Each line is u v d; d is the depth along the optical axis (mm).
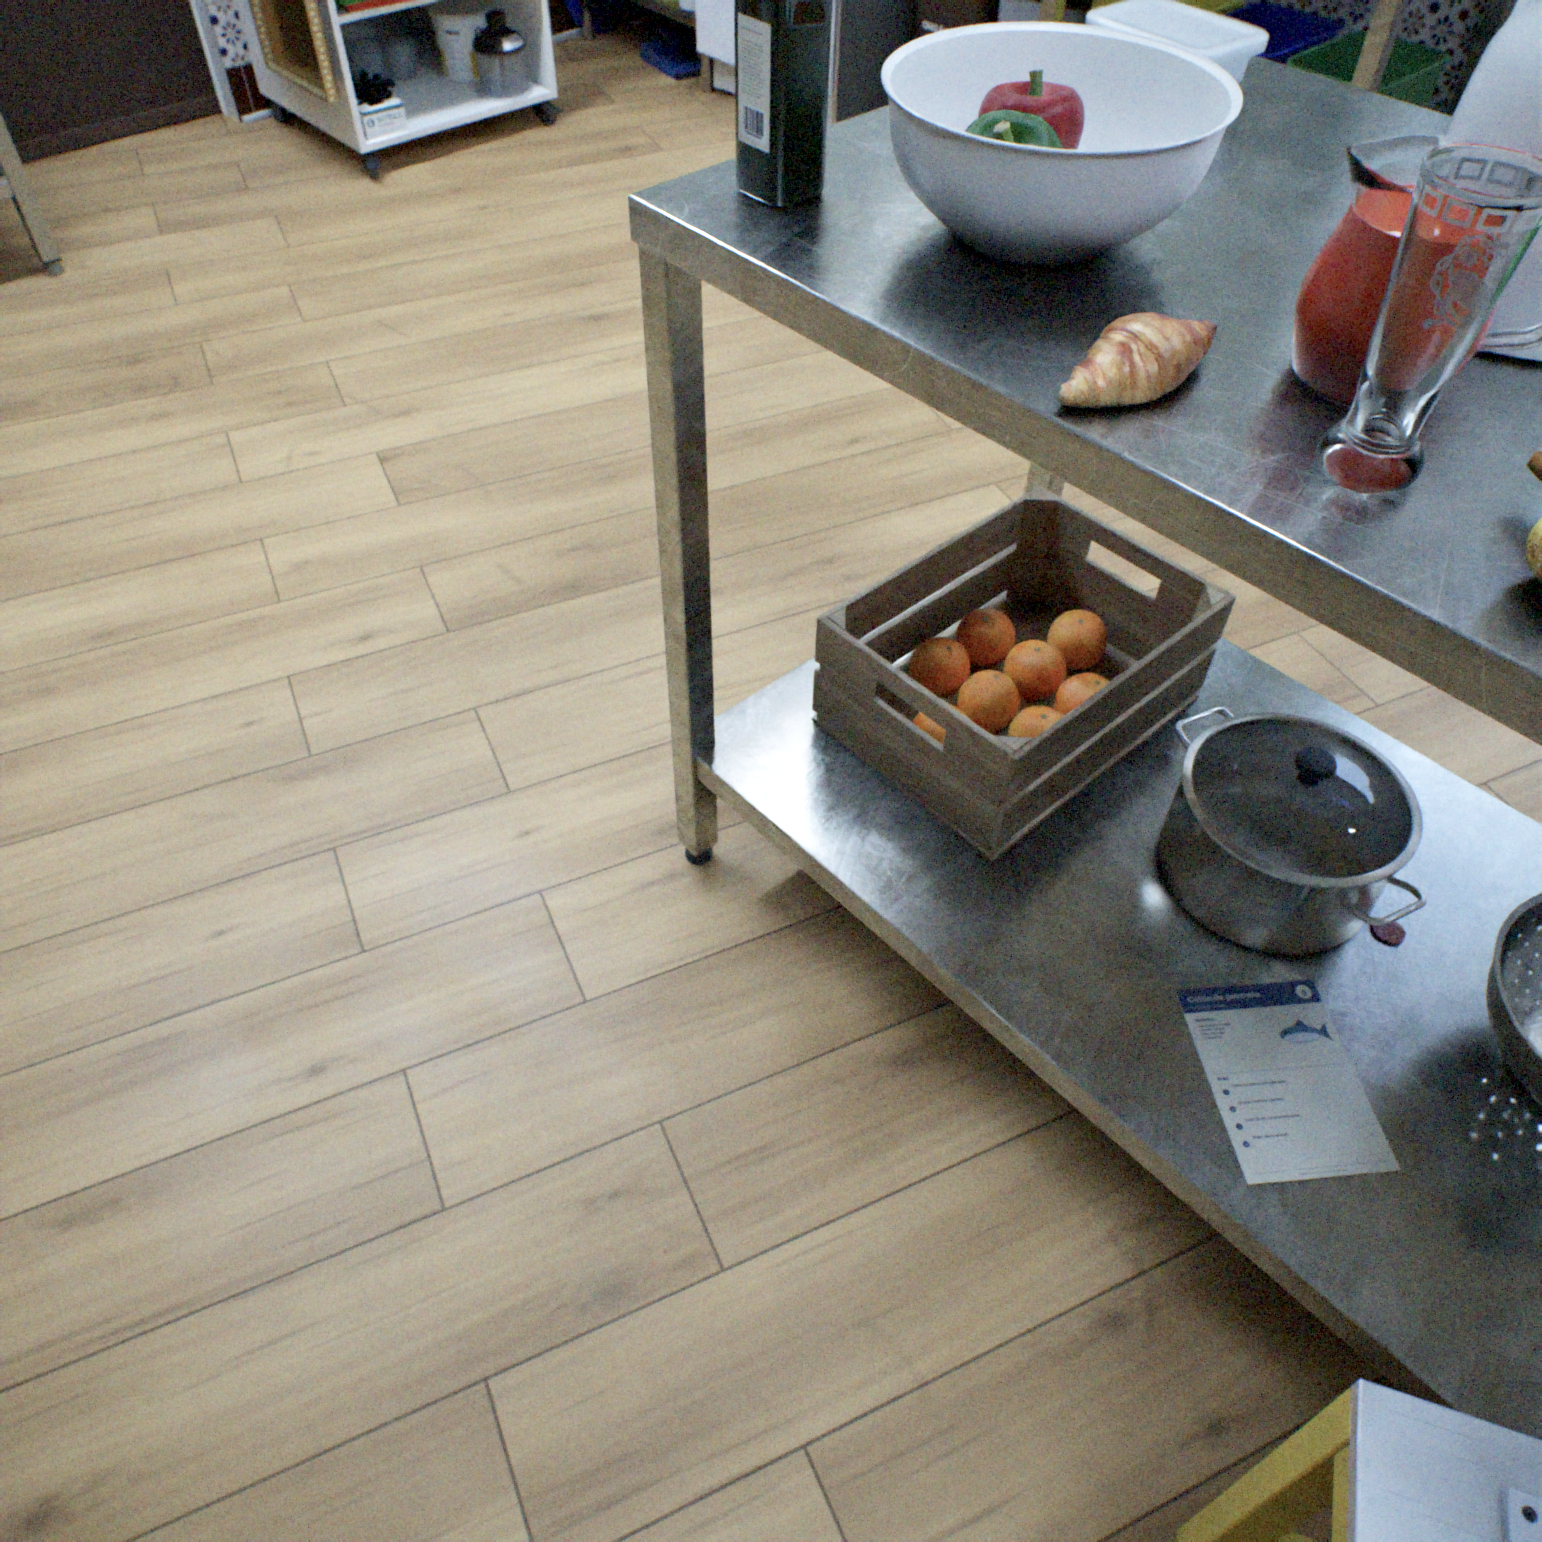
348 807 1721
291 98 3216
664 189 1025
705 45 3403
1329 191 1037
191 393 2444
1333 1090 1199
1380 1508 738
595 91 3568
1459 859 1399
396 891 1624
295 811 1715
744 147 988
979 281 921
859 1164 1376
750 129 972
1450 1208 1123
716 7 3301
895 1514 1146
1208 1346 1250
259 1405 1203
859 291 908
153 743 1799
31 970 1535
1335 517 726
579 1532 1133
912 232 976
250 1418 1195
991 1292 1283
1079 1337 1254
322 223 2965
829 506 2212
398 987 1525
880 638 1520
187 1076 1440
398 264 2826
